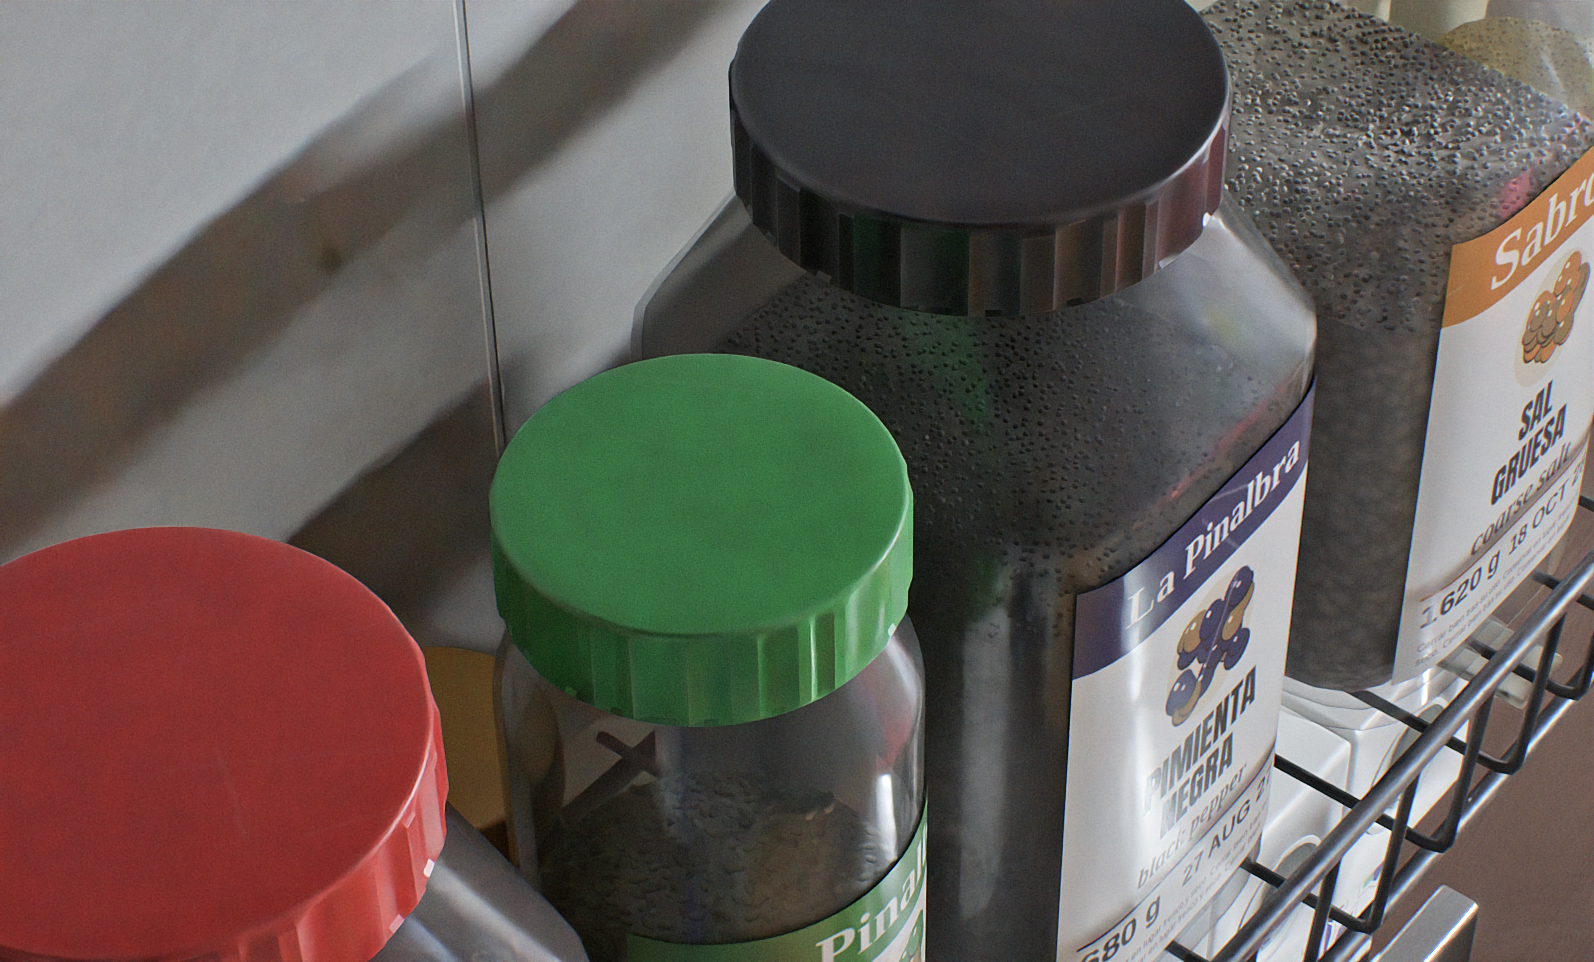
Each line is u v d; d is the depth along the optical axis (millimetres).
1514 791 1694
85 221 569
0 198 551
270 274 613
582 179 675
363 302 638
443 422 674
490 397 683
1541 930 1849
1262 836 1018
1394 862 697
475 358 673
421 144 631
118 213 575
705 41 688
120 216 575
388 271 640
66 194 563
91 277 576
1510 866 1747
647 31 671
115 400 595
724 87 700
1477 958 1773
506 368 683
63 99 552
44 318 571
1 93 541
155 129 573
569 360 699
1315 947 682
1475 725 701
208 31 572
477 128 642
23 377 574
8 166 549
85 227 570
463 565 701
